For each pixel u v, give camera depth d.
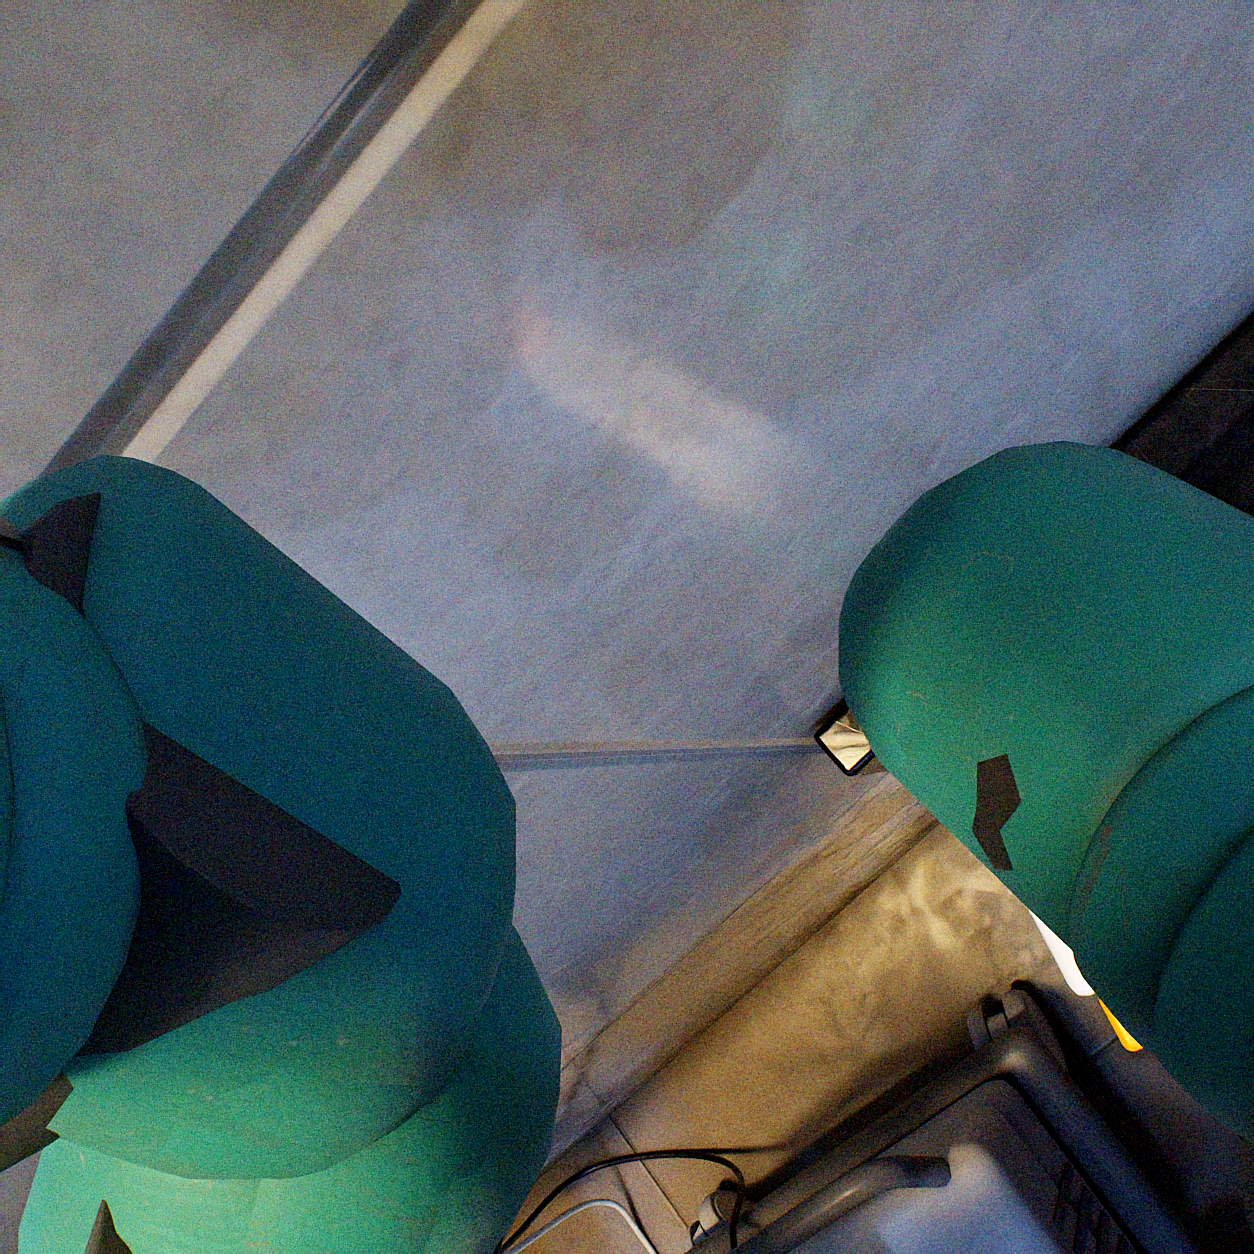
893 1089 1.323
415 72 0.099
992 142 0.175
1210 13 0.190
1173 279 0.291
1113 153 0.208
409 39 0.096
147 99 0.085
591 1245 1.449
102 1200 0.059
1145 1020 0.061
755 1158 1.378
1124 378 0.335
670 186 0.133
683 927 0.601
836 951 1.363
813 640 0.330
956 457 0.286
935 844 1.329
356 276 0.112
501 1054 0.062
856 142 0.151
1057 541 0.069
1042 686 0.065
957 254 0.197
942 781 0.072
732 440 0.195
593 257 0.133
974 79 0.158
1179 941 0.056
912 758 0.075
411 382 0.129
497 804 0.059
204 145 0.091
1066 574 0.067
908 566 0.075
